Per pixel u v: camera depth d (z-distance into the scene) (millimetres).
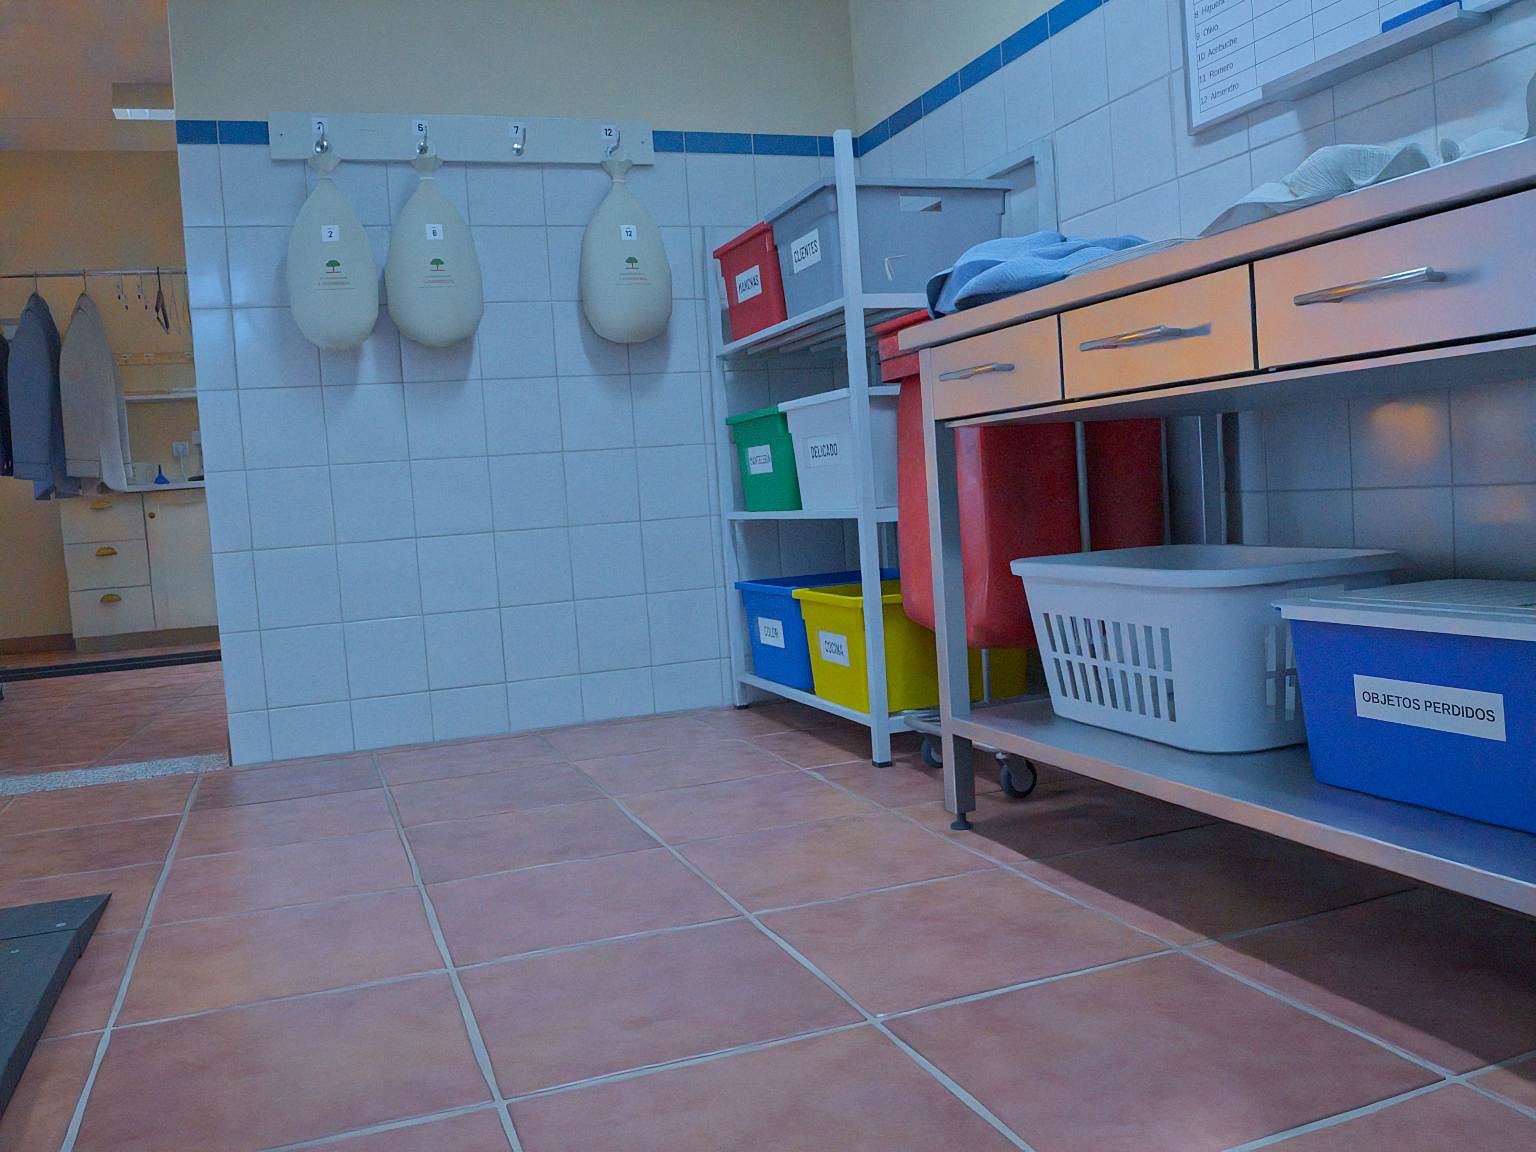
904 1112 1224
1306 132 2132
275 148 3174
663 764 2927
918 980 1552
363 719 3330
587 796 2655
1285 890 1775
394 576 3342
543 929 1833
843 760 2840
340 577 3295
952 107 3224
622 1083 1326
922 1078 1293
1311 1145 1103
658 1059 1379
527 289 3432
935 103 3303
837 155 2659
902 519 2643
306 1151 1215
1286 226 1328
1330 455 2153
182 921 1971
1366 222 1230
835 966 1617
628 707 3579
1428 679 1379
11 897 2148
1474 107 1821
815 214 2810
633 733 3341
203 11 3117
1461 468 1907
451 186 3349
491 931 1838
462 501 3395
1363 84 2007
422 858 2254
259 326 3199
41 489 4596
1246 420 2338
